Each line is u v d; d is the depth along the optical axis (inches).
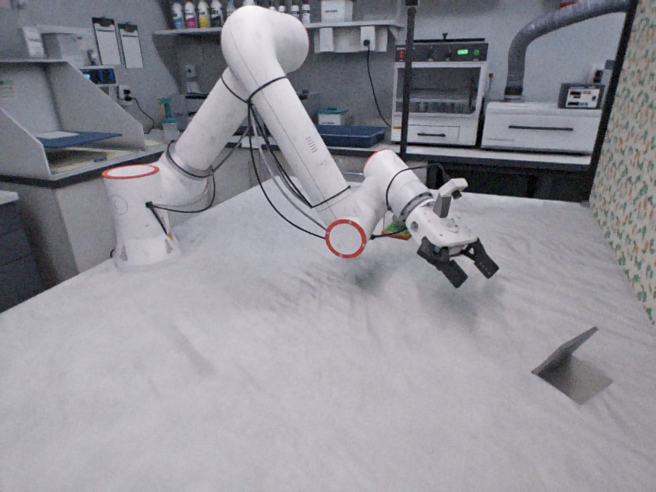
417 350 26.26
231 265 37.55
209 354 26.10
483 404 22.07
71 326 29.04
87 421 21.28
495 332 27.91
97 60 93.02
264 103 28.46
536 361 25.18
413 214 29.80
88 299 32.36
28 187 65.88
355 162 83.58
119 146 82.59
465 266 36.90
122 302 31.90
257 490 17.76
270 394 22.90
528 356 25.61
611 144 45.20
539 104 80.95
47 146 66.14
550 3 83.30
